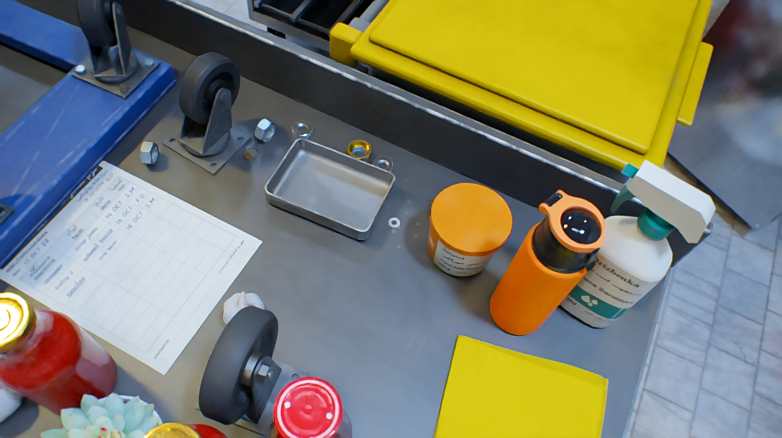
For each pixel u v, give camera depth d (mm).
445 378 696
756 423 1605
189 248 762
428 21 972
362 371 694
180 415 652
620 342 737
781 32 1514
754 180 1778
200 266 750
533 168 776
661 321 1750
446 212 719
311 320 723
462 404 676
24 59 919
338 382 685
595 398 689
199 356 689
